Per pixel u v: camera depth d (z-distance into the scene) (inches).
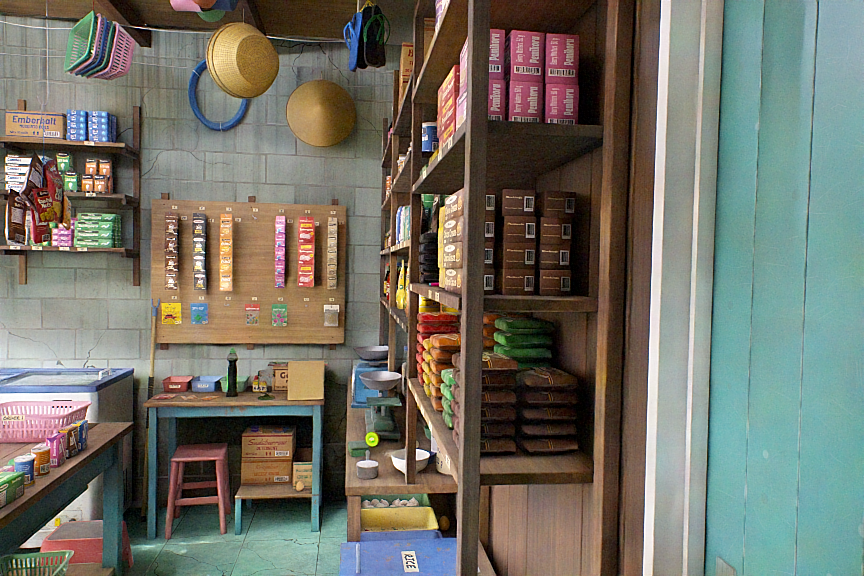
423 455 83.95
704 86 36.06
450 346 58.14
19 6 133.92
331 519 143.60
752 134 33.37
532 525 61.24
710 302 36.59
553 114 44.85
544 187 59.08
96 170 138.61
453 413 51.31
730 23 35.52
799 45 30.06
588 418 47.33
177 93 146.59
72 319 145.19
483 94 39.24
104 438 98.14
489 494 79.81
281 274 146.96
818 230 28.59
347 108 149.44
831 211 27.86
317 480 136.19
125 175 145.67
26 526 76.81
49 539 111.98
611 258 40.79
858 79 26.56
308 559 124.08
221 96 147.99
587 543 47.23
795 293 29.97
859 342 26.24
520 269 46.23
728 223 35.30
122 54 119.21
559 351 53.99
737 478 34.19
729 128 35.39
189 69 146.78
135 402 147.74
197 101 147.27
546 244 46.61
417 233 76.49
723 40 36.15
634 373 39.93
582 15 49.96
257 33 117.71
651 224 37.99
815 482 28.58
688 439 36.90
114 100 144.80
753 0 33.55
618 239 40.81
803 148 29.63
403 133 111.73
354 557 72.10
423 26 75.71
